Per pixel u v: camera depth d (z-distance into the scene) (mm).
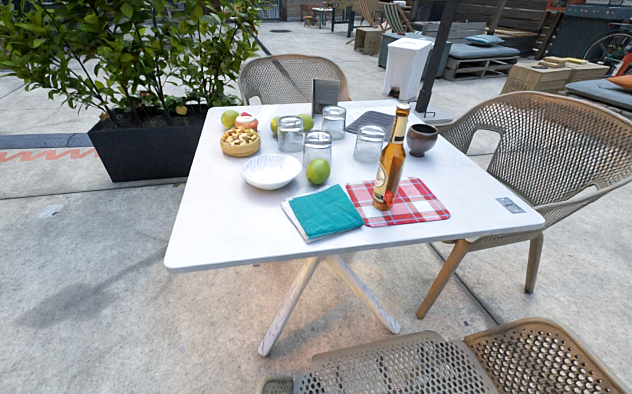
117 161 1839
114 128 1841
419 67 3230
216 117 1012
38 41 1363
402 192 657
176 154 1883
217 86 1771
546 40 5152
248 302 1227
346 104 1141
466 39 4415
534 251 1087
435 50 2414
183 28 1568
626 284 1330
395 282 1320
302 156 793
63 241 1496
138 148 1809
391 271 1371
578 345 472
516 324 566
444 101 3394
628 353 1079
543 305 1236
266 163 721
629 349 1091
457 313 1200
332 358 638
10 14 1447
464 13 6767
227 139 769
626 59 3519
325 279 1328
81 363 1022
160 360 1034
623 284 1330
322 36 7407
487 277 1351
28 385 965
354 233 552
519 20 5611
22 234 1532
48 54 1554
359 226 568
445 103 3337
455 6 2204
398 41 3251
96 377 987
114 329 1124
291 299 1049
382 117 1020
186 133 1804
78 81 1622
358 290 1088
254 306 1212
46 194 1819
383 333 1127
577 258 1454
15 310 1182
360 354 644
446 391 588
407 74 3210
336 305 1222
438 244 1518
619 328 1157
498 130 1212
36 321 1145
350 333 1125
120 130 1721
